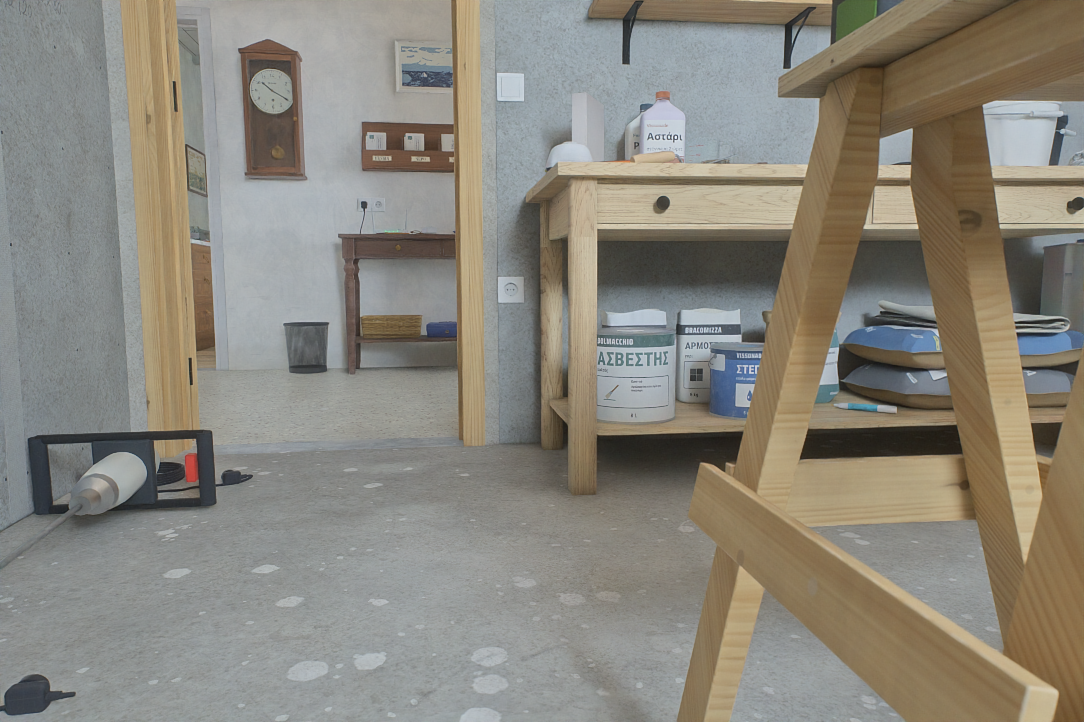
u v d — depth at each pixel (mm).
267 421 2840
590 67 2331
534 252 2361
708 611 772
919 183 761
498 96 2292
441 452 2299
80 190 1971
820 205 715
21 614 1206
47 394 1787
